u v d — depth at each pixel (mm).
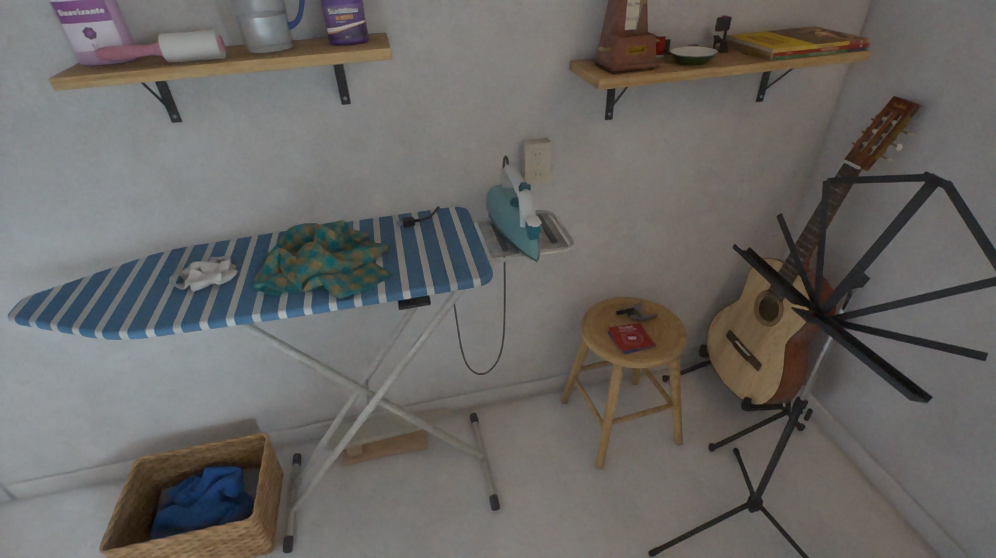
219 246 1249
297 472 1717
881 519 1523
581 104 1362
